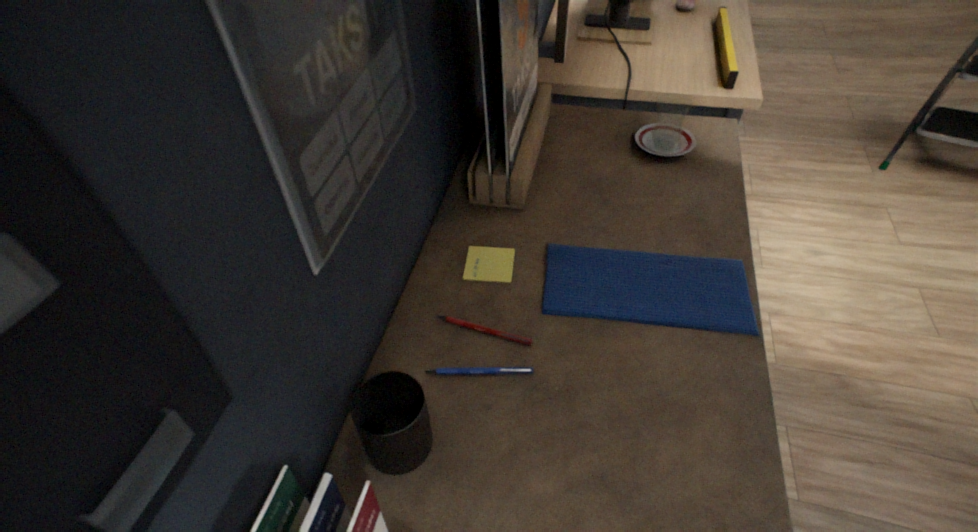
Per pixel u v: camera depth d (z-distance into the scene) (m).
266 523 0.449
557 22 1.304
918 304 2.000
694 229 0.967
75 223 0.305
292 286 0.557
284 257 0.535
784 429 1.686
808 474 1.597
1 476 0.299
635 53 1.732
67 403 0.319
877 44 3.253
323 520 0.459
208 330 0.444
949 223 2.270
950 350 1.874
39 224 0.289
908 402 1.748
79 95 0.318
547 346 0.805
